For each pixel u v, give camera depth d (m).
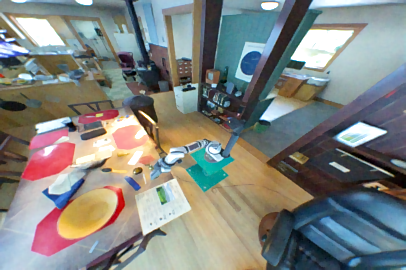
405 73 0.670
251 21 1.421
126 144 1.257
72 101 2.493
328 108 3.425
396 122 0.837
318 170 1.381
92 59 3.822
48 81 2.129
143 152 1.186
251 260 1.088
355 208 0.744
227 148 0.962
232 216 1.343
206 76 2.218
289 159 1.670
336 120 0.996
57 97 2.296
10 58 2.755
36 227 0.721
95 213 0.777
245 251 1.132
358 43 2.720
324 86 3.354
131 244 0.871
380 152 0.964
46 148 1.182
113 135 1.354
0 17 3.452
